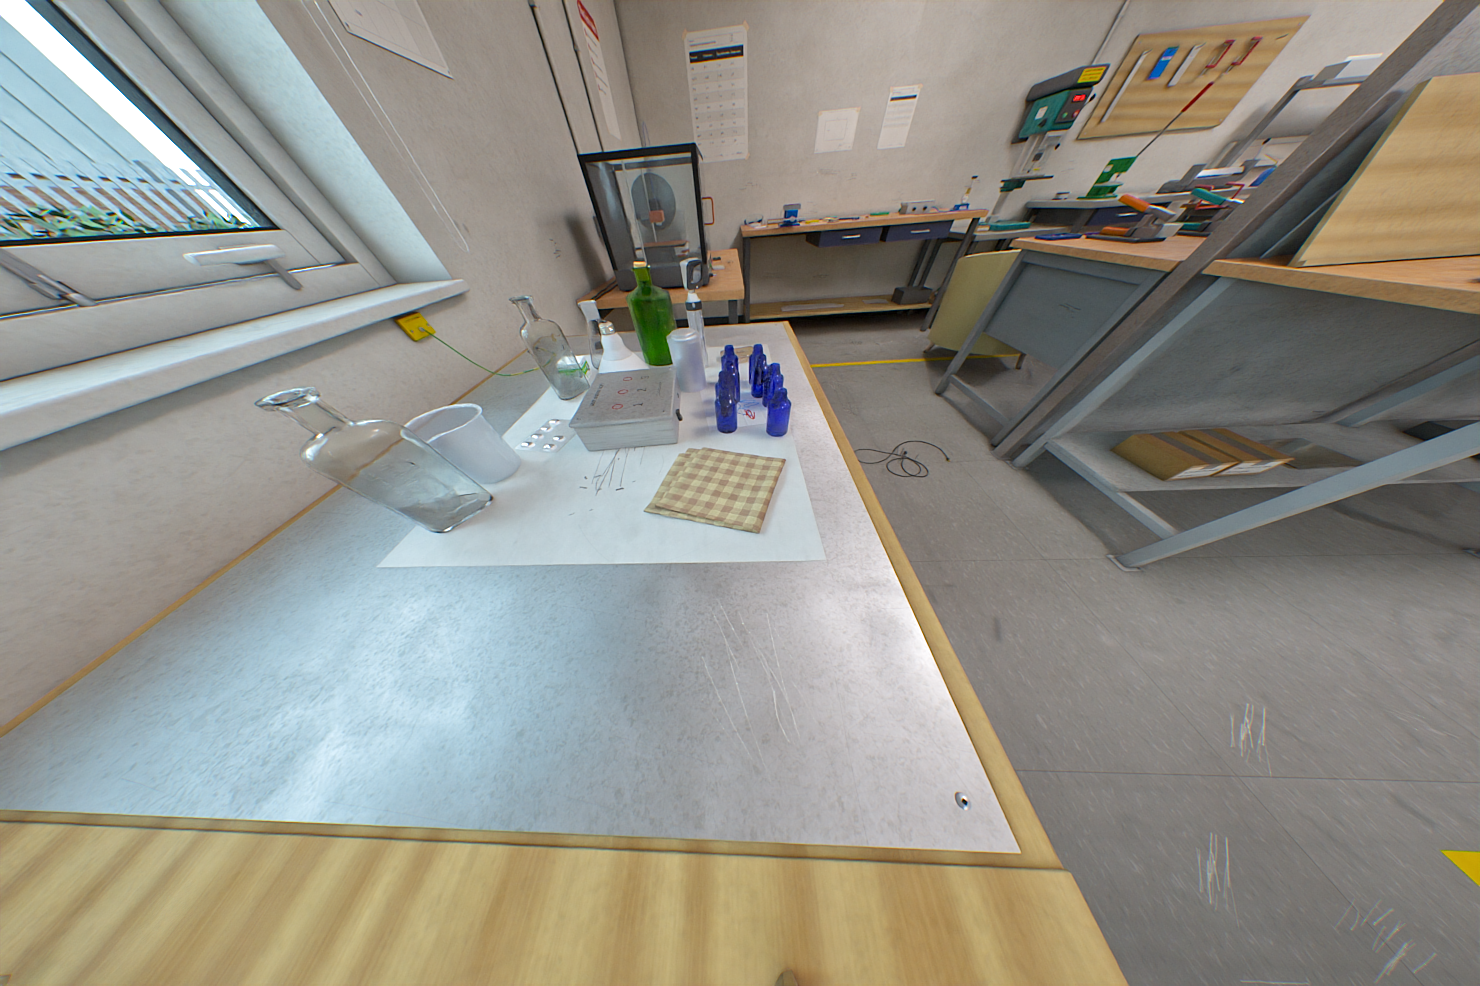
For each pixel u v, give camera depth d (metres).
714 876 0.150
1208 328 0.925
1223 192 1.953
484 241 0.762
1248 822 0.603
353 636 0.253
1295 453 1.068
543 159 1.021
